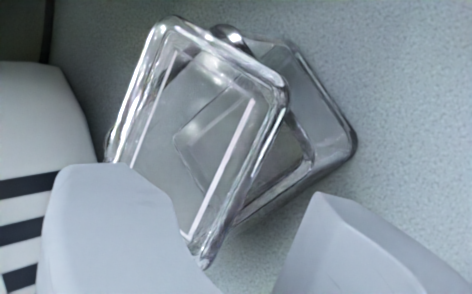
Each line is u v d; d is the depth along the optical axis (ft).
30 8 1.169
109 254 0.277
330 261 0.422
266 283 0.895
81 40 1.082
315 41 0.804
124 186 0.377
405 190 0.751
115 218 0.320
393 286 0.358
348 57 0.779
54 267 0.261
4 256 0.780
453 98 0.701
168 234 0.313
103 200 0.344
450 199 0.716
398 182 0.756
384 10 0.741
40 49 1.160
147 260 0.280
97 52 1.059
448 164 0.713
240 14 0.871
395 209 0.762
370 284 0.381
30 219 0.838
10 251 0.791
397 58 0.738
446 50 0.699
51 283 0.255
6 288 0.764
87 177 0.381
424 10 0.709
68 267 0.257
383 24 0.744
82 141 0.982
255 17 0.856
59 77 1.006
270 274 0.889
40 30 1.155
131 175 0.402
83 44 1.080
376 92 0.761
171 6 0.947
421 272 0.351
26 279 0.798
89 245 0.281
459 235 0.713
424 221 0.739
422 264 0.365
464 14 0.680
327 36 0.793
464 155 0.700
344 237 0.410
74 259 0.264
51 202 0.341
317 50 0.804
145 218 0.328
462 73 0.691
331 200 0.470
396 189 0.758
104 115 1.064
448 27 0.694
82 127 0.991
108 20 1.035
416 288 0.335
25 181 0.851
